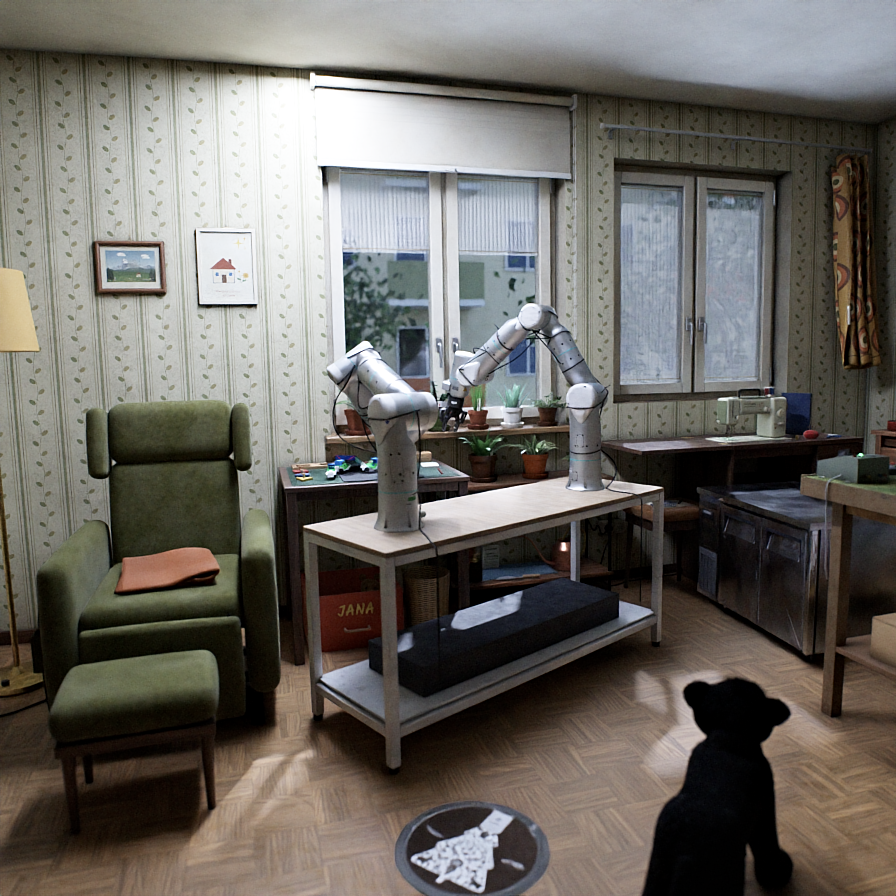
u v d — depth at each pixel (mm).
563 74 3266
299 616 2805
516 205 3597
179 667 1969
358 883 1621
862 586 2694
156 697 1816
